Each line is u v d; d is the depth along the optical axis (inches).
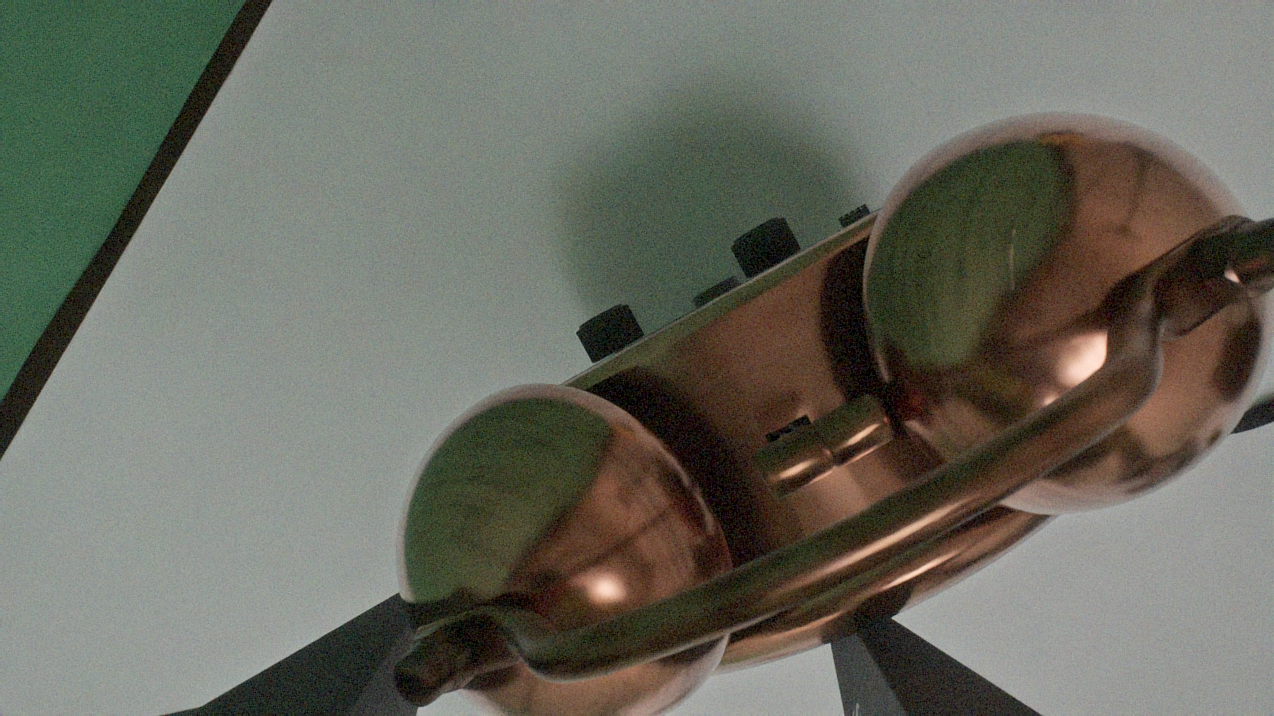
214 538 10.14
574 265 9.21
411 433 9.66
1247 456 8.42
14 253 8.94
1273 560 8.47
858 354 4.32
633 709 3.82
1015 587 8.86
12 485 10.47
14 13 7.25
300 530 9.97
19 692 10.74
